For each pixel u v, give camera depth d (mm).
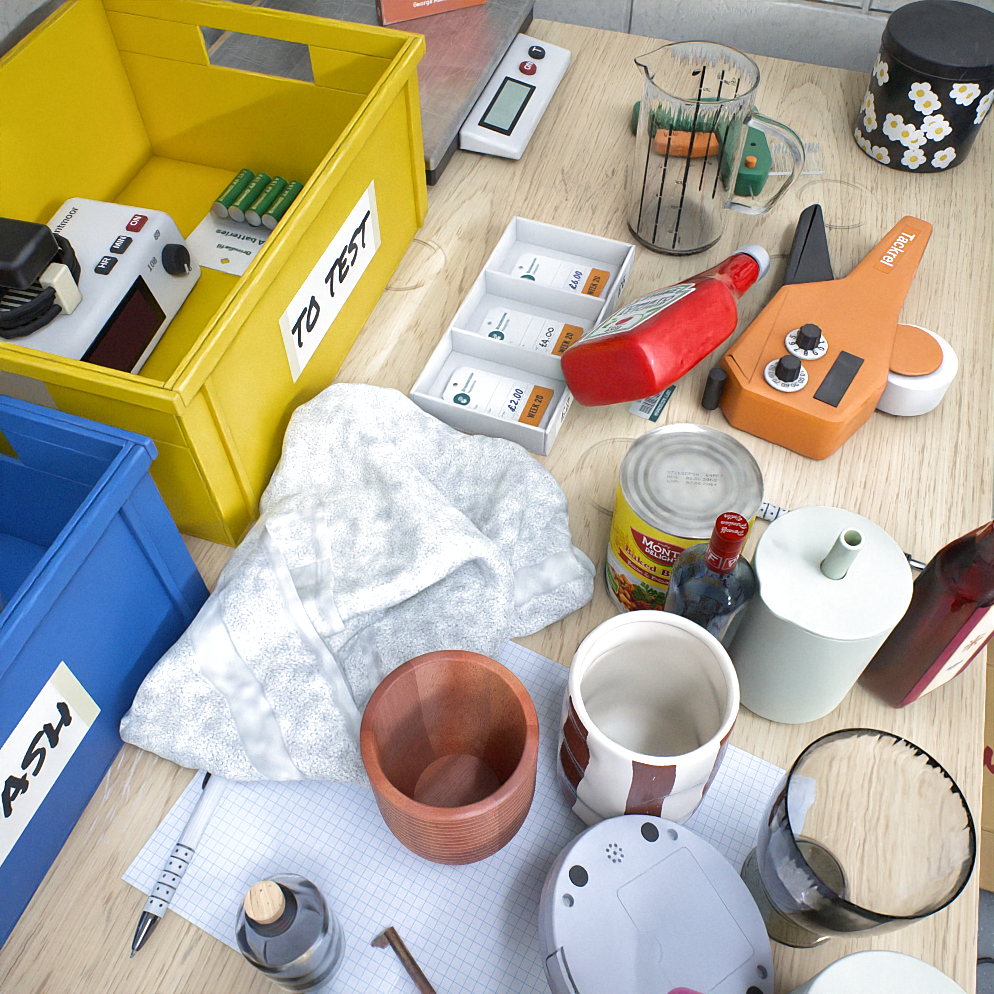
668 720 515
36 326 611
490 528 567
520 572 570
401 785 492
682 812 455
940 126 782
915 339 650
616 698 513
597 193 807
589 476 632
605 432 654
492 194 806
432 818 402
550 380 678
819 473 633
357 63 698
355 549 550
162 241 686
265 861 488
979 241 768
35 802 458
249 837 495
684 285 644
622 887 413
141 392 478
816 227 727
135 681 518
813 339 629
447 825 406
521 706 431
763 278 744
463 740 508
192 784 511
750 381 624
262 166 805
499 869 485
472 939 466
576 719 415
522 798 428
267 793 508
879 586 451
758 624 469
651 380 586
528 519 579
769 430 637
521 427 626
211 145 804
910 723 531
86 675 472
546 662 552
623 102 885
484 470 608
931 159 807
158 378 679
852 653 450
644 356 581
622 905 408
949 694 541
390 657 528
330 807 504
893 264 690
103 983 456
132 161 807
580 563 583
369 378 684
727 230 778
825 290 675
